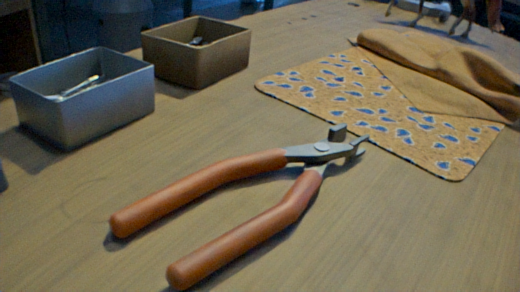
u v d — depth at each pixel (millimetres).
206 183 249
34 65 1599
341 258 235
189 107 334
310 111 347
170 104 335
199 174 248
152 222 237
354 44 496
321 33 521
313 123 338
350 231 251
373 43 472
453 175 308
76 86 319
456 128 368
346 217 260
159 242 228
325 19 577
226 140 304
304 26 535
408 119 364
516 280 242
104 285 204
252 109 342
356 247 243
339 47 488
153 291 205
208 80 361
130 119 307
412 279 231
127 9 1952
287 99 358
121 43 2086
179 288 199
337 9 635
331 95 376
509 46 675
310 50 465
